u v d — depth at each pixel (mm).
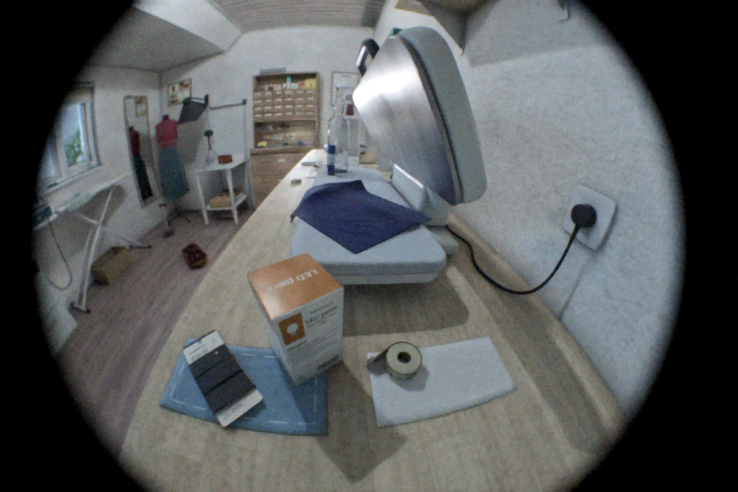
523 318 278
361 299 313
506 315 286
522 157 362
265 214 556
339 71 2139
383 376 208
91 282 1119
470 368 212
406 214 410
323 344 184
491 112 436
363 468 123
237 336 232
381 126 461
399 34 161
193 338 214
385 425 159
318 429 152
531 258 354
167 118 1790
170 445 97
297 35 1824
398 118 305
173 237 2055
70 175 813
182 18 811
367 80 351
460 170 218
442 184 263
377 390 193
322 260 265
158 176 2226
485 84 432
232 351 212
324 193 454
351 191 498
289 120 2382
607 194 181
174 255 1758
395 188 611
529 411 150
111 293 1130
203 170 2027
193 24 975
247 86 2081
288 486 101
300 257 197
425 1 388
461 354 231
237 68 1927
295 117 2225
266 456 121
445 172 234
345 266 266
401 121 299
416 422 162
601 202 189
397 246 306
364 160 1449
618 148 147
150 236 2024
